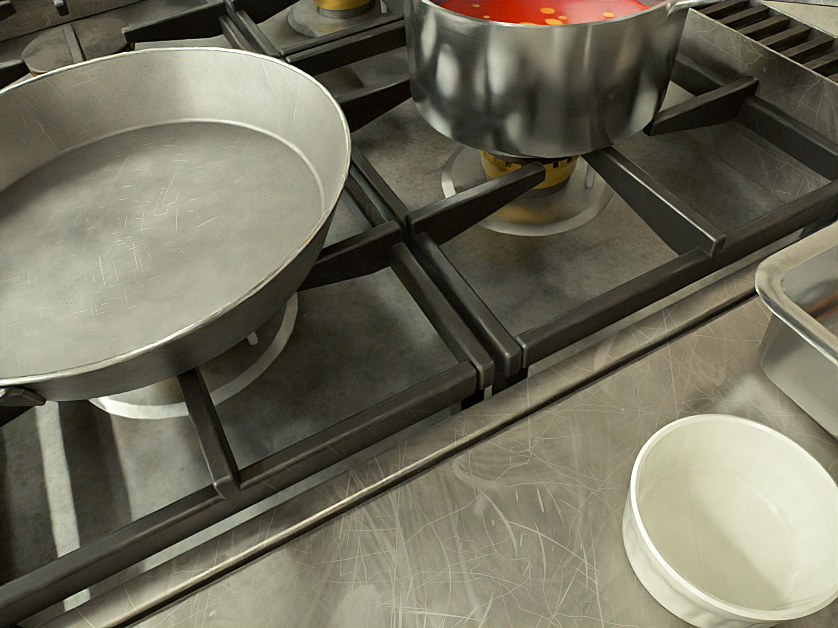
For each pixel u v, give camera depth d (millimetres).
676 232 381
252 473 296
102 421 401
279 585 284
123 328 336
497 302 441
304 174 411
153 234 383
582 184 508
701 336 356
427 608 274
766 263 302
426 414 328
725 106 457
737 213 481
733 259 382
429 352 418
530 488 305
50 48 628
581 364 349
